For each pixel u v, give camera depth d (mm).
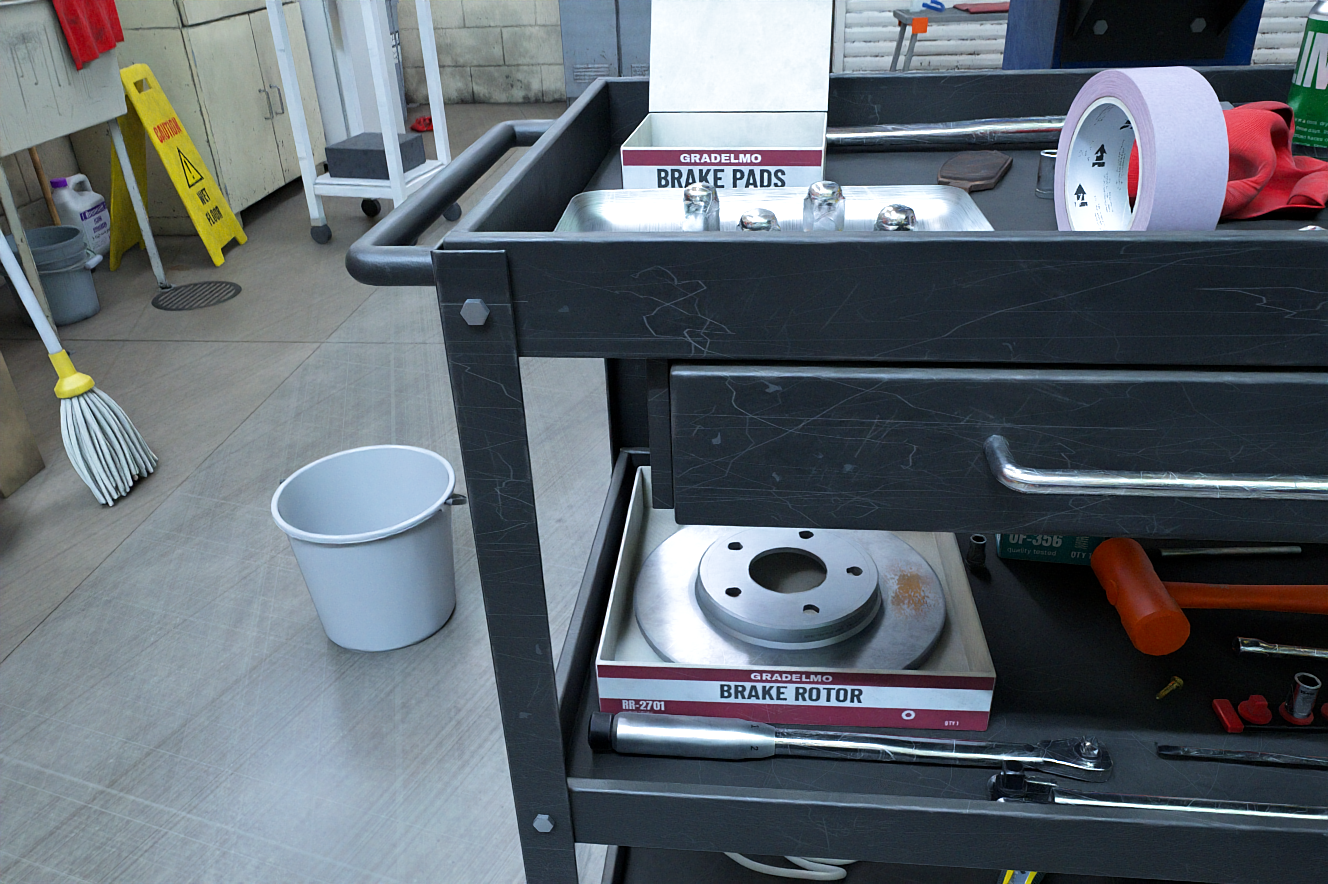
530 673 603
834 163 805
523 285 487
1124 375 477
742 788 651
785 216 627
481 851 1258
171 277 3247
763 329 486
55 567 1833
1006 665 810
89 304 2940
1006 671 804
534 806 659
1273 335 462
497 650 596
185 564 1828
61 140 3476
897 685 733
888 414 496
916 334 479
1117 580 847
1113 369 483
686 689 752
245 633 1649
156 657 1604
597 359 2566
